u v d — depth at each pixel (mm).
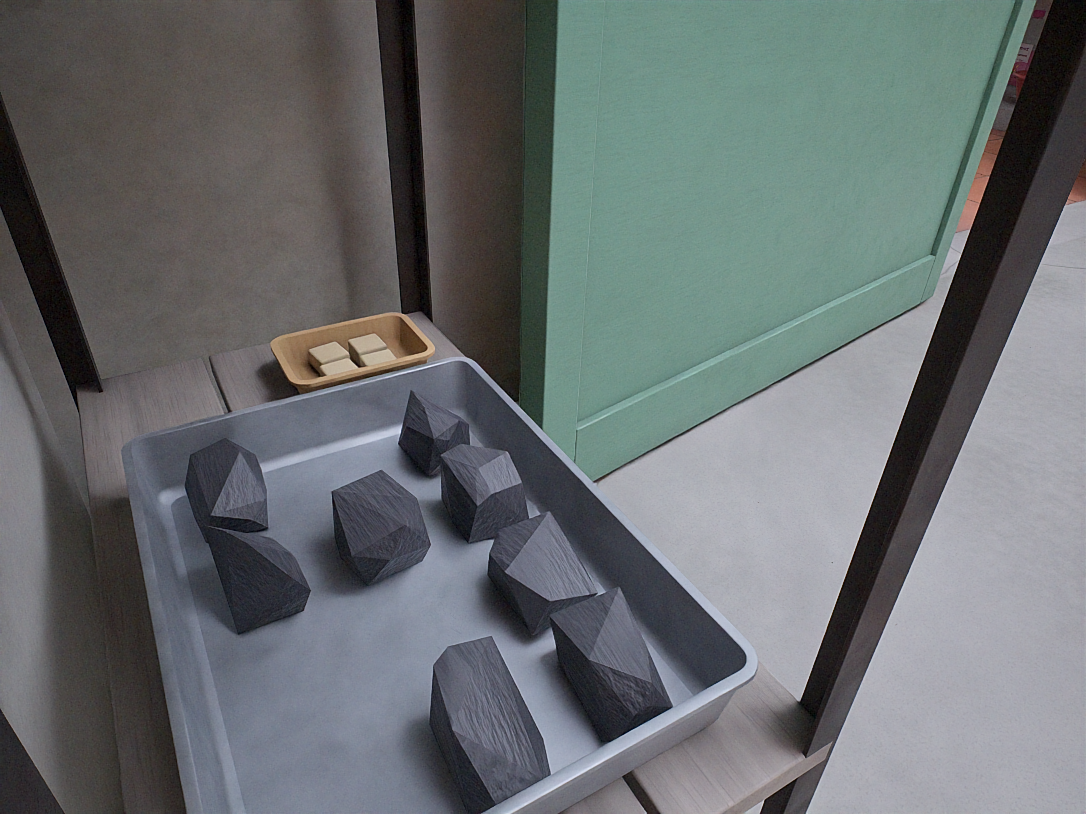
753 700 402
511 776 333
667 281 819
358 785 354
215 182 705
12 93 597
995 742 627
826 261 1044
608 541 460
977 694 666
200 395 635
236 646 418
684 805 353
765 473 924
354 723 381
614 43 622
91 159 646
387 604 446
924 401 289
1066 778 602
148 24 619
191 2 627
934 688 669
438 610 444
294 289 797
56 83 608
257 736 373
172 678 346
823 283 1068
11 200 554
